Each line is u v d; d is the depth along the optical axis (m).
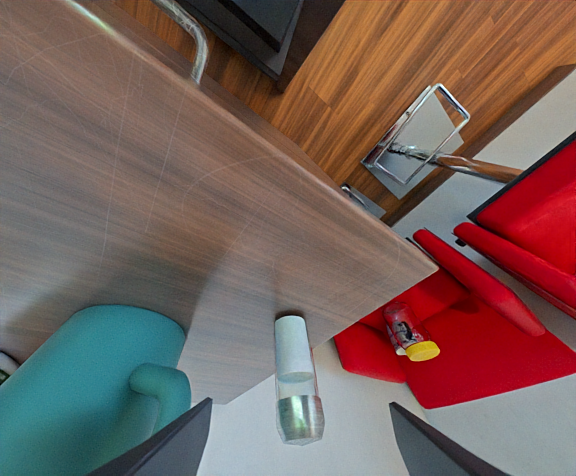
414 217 1.047
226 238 0.114
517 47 0.729
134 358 0.126
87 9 0.059
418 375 0.671
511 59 0.750
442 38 0.699
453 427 0.605
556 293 0.302
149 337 0.140
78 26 0.059
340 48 0.697
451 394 0.591
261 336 0.194
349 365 0.530
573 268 0.464
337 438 0.437
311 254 0.127
